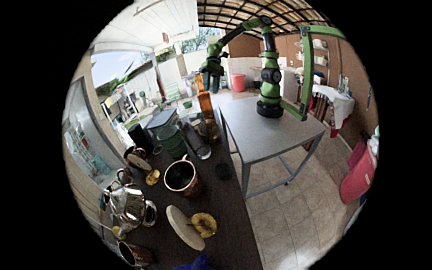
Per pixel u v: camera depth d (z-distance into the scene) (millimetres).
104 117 870
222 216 194
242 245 124
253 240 129
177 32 1796
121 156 1239
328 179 640
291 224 494
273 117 477
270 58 336
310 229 337
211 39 2656
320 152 970
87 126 574
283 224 529
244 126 466
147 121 487
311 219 422
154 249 92
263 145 357
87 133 626
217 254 109
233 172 293
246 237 140
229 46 2626
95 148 878
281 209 658
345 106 396
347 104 381
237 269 62
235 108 628
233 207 210
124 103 3968
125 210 101
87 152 853
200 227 170
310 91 240
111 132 1049
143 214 131
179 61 2864
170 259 77
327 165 779
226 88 4070
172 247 116
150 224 159
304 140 339
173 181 241
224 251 115
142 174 322
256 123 469
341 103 385
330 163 772
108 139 958
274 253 304
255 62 3092
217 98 3157
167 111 530
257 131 423
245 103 669
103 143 916
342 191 361
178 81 4381
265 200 783
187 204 228
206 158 353
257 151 341
